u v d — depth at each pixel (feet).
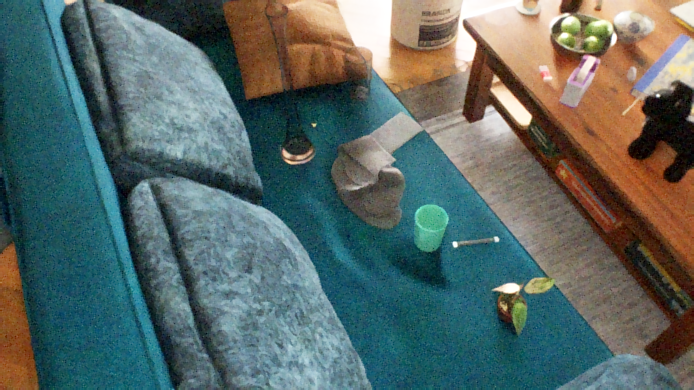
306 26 5.319
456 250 4.253
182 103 4.098
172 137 3.809
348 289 4.083
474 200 4.544
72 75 3.766
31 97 3.484
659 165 4.688
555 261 5.805
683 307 4.896
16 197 3.016
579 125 4.996
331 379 3.018
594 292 5.577
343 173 4.728
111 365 2.420
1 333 5.511
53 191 3.022
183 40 5.094
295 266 3.471
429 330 3.866
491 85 6.605
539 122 5.615
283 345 2.900
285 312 3.089
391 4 7.900
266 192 4.648
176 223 3.055
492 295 4.019
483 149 6.781
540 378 3.640
